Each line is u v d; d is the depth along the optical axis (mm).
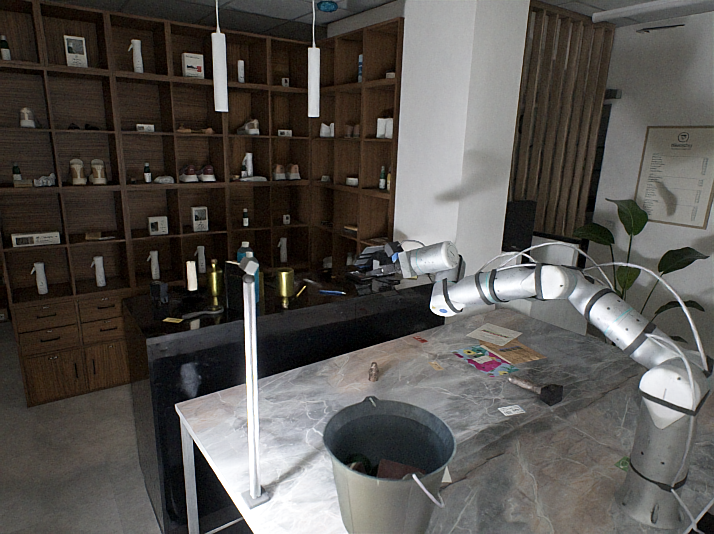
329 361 2039
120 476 2472
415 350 2172
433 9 2491
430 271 1664
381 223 3440
